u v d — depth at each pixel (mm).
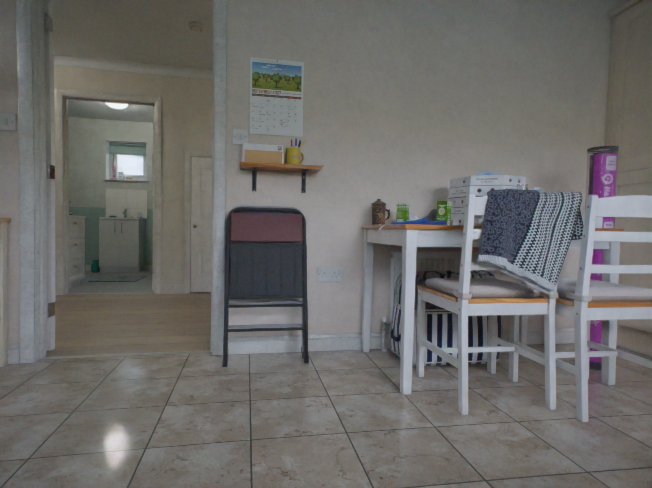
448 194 2612
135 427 1510
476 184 2207
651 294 1732
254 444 1401
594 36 2755
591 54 2756
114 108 6037
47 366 2155
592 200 1588
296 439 1438
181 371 2098
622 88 2674
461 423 1584
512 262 1654
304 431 1495
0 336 2133
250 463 1290
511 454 1374
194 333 2848
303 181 2439
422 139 2568
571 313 1684
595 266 1628
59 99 4273
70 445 1386
